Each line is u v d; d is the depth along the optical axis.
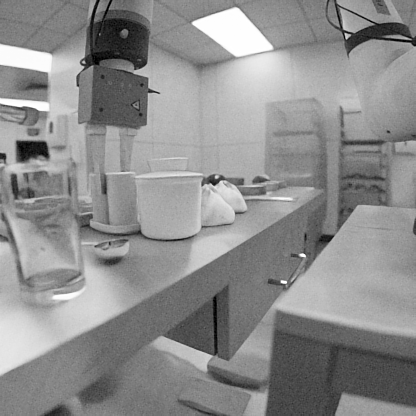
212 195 0.416
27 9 1.803
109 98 0.346
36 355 0.109
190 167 3.962
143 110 0.396
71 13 2.080
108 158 2.680
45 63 3.109
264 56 3.404
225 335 0.336
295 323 0.133
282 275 0.540
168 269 0.237
